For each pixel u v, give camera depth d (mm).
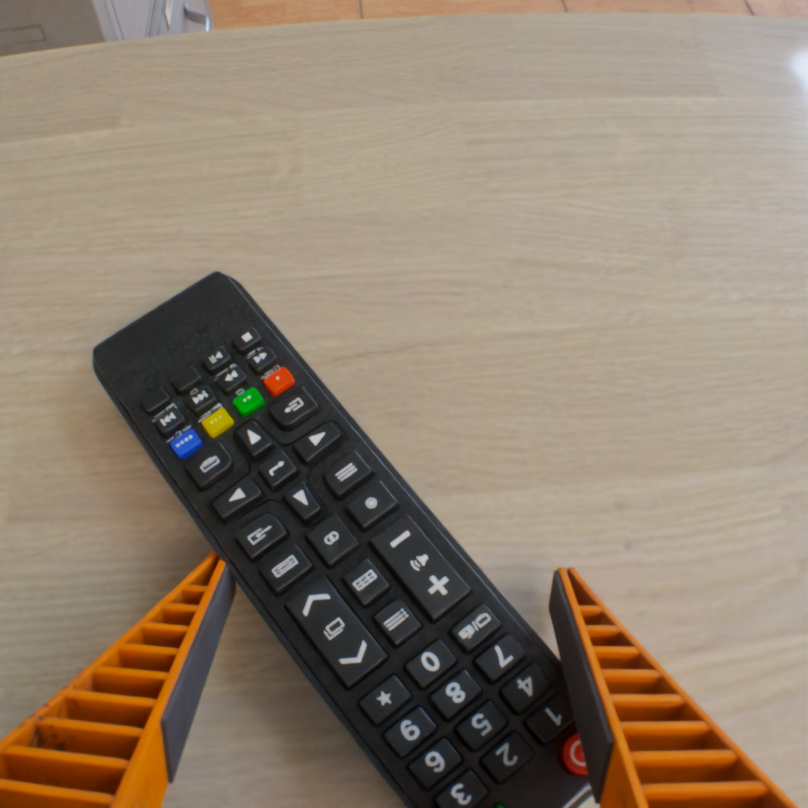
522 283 245
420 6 1492
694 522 213
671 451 222
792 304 244
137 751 124
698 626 200
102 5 499
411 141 270
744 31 303
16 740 124
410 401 227
